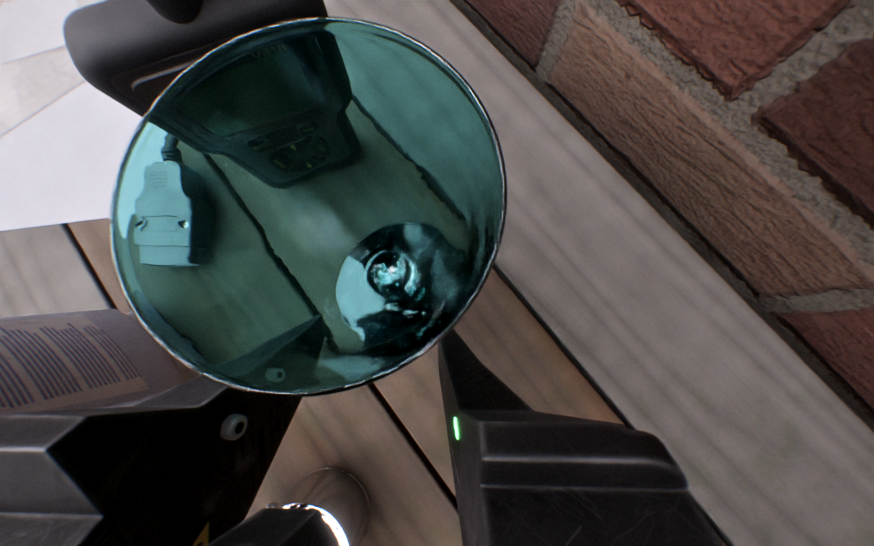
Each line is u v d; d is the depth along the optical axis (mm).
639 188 229
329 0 245
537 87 248
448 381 85
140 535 59
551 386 192
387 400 195
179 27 92
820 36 115
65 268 217
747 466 181
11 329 139
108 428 54
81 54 90
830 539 173
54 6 248
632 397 189
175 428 66
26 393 123
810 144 137
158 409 64
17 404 119
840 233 148
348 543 146
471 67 230
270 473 190
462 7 259
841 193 139
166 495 65
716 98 154
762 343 191
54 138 233
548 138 219
